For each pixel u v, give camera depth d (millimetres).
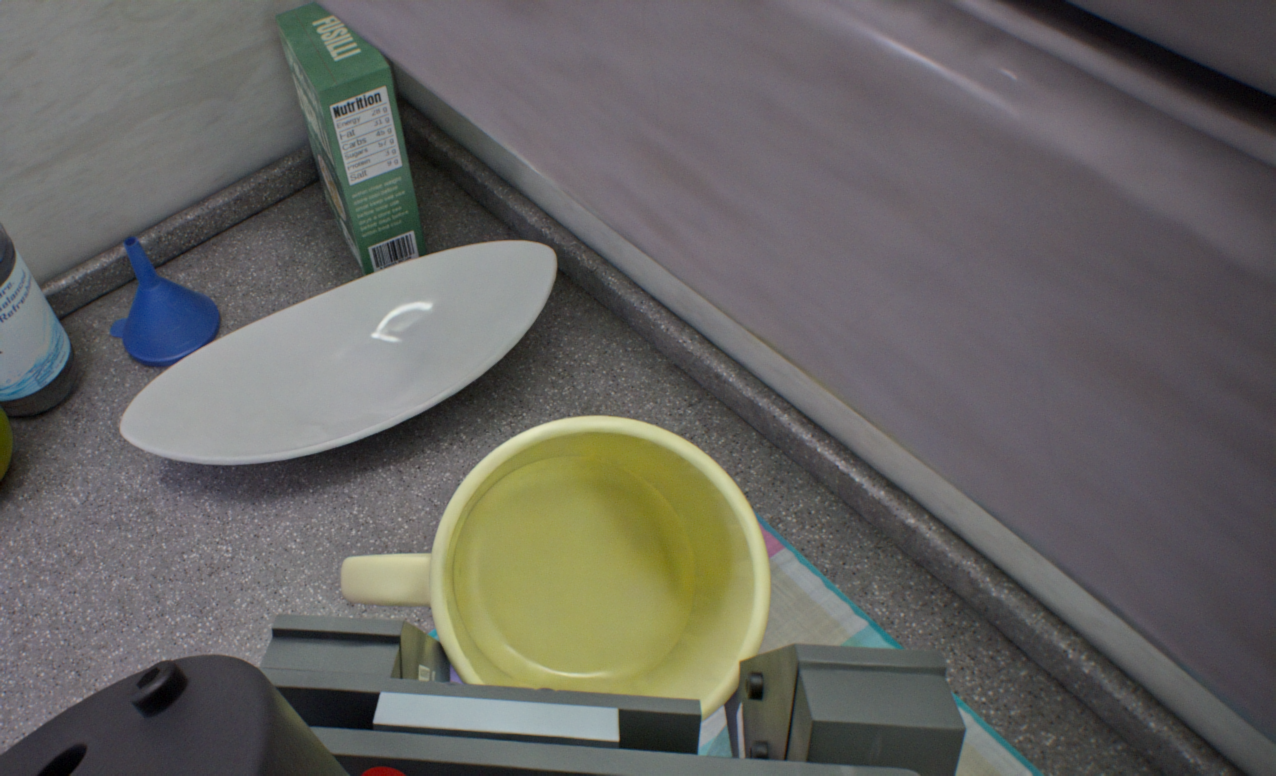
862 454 738
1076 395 97
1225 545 90
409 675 226
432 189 1032
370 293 910
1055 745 637
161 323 933
